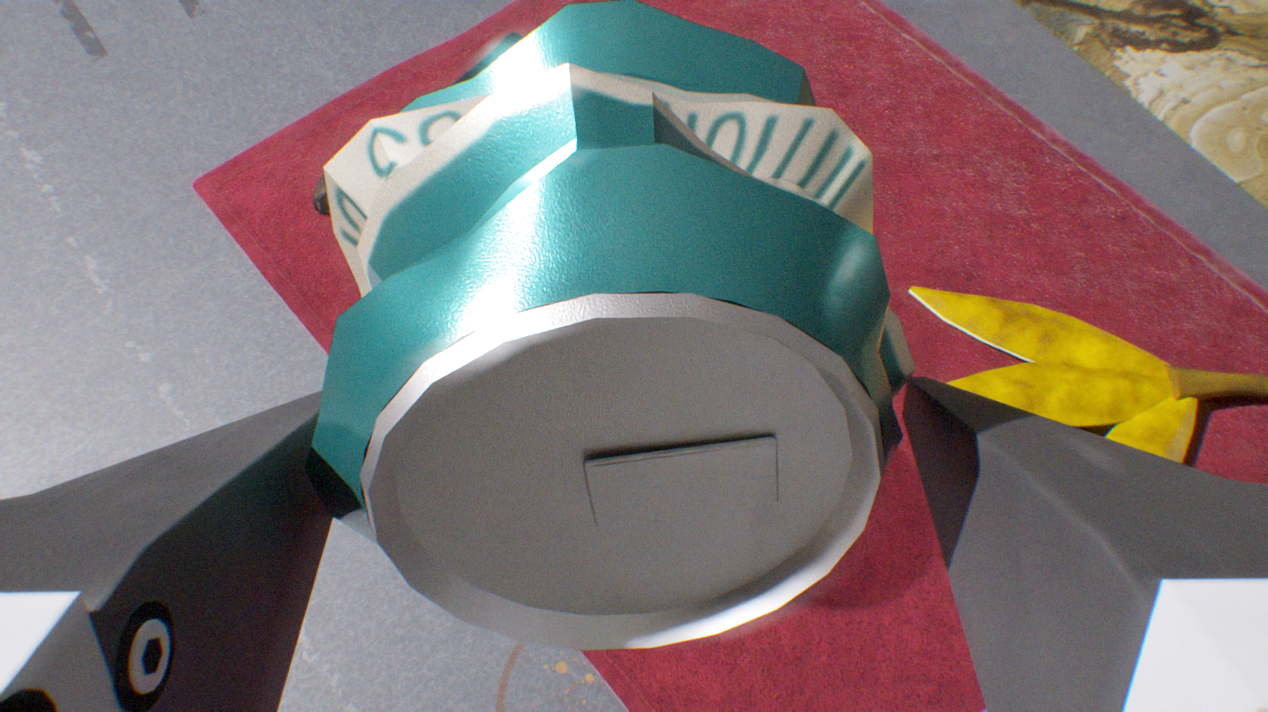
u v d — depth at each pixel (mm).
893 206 440
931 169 450
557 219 83
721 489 101
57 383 387
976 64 485
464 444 95
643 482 99
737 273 84
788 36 484
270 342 399
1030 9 500
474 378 89
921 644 352
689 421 95
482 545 106
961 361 405
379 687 340
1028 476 86
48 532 77
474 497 100
